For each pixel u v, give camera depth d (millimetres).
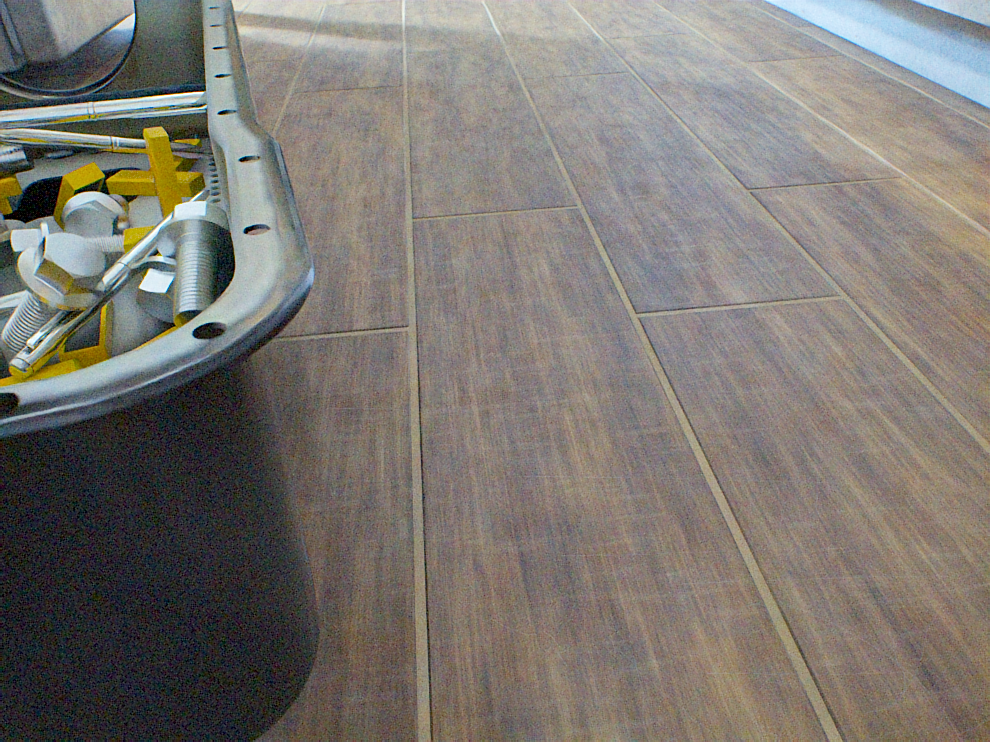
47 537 169
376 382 489
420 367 501
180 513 181
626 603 345
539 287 580
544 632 335
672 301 556
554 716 303
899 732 293
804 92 949
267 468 205
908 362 487
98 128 535
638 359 499
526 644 330
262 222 203
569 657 324
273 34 1333
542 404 465
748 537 374
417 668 324
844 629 330
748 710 302
